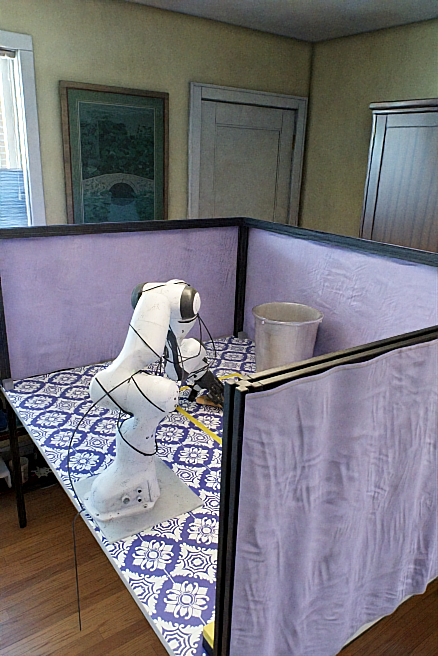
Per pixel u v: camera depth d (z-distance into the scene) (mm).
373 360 830
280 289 2578
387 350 874
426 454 1057
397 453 981
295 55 3226
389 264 2021
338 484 880
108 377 1380
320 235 2226
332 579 958
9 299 2124
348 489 895
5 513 2511
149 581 1217
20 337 2194
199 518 1434
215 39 2872
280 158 3393
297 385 744
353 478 894
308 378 752
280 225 2428
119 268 2381
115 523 1389
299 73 3285
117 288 2405
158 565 1265
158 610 1141
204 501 1505
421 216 2198
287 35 3109
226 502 782
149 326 1415
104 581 2139
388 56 2867
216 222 2572
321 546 915
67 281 2251
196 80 2875
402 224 2280
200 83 2868
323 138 3342
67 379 2266
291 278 2490
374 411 882
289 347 2139
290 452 781
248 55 3027
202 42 2832
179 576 1235
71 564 2219
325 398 792
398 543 1084
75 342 2350
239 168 3230
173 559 1286
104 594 2076
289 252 2478
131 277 2426
